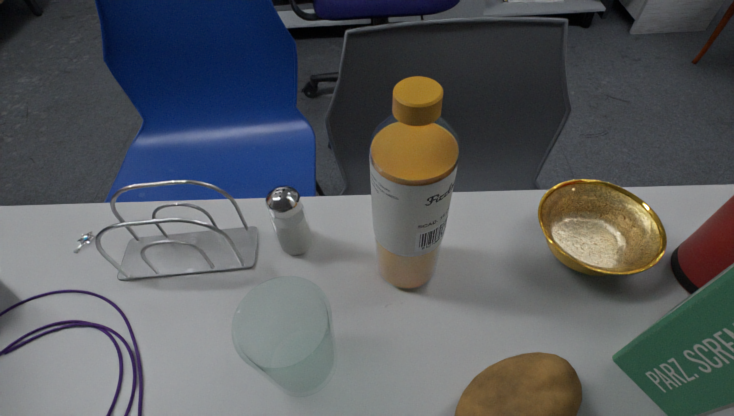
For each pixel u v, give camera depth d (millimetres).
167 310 405
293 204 375
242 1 819
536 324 374
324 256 433
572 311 380
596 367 348
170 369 368
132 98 937
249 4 821
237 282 420
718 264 345
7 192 1571
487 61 649
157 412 346
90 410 351
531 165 766
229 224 468
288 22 2038
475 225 447
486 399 297
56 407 354
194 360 372
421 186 273
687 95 1685
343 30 2182
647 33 1986
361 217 463
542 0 2009
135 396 356
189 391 355
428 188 276
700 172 1427
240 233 454
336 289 408
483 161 783
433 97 244
